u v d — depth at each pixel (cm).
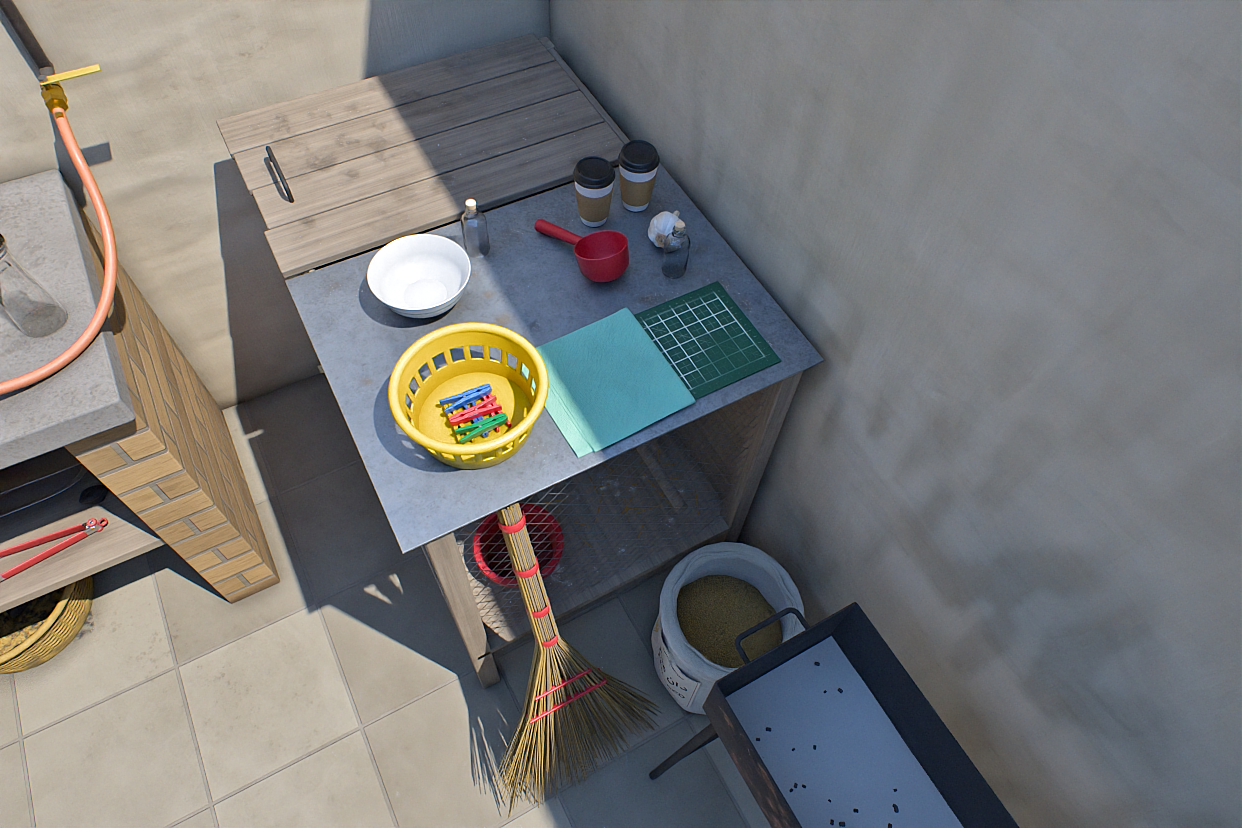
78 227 136.2
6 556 149.2
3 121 131.6
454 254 123.4
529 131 144.3
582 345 119.5
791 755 110.7
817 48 98.4
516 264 128.6
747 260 133.1
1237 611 77.3
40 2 121.8
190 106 144.2
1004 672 114.5
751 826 158.4
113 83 135.2
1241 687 80.2
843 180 103.7
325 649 174.1
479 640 146.0
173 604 178.3
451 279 124.4
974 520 107.1
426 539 102.6
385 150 140.2
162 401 143.8
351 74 154.4
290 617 177.6
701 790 161.6
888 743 111.9
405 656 173.9
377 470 107.7
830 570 150.6
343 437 202.8
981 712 123.8
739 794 161.4
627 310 123.0
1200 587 79.9
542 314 123.2
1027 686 111.0
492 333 110.3
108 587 179.9
